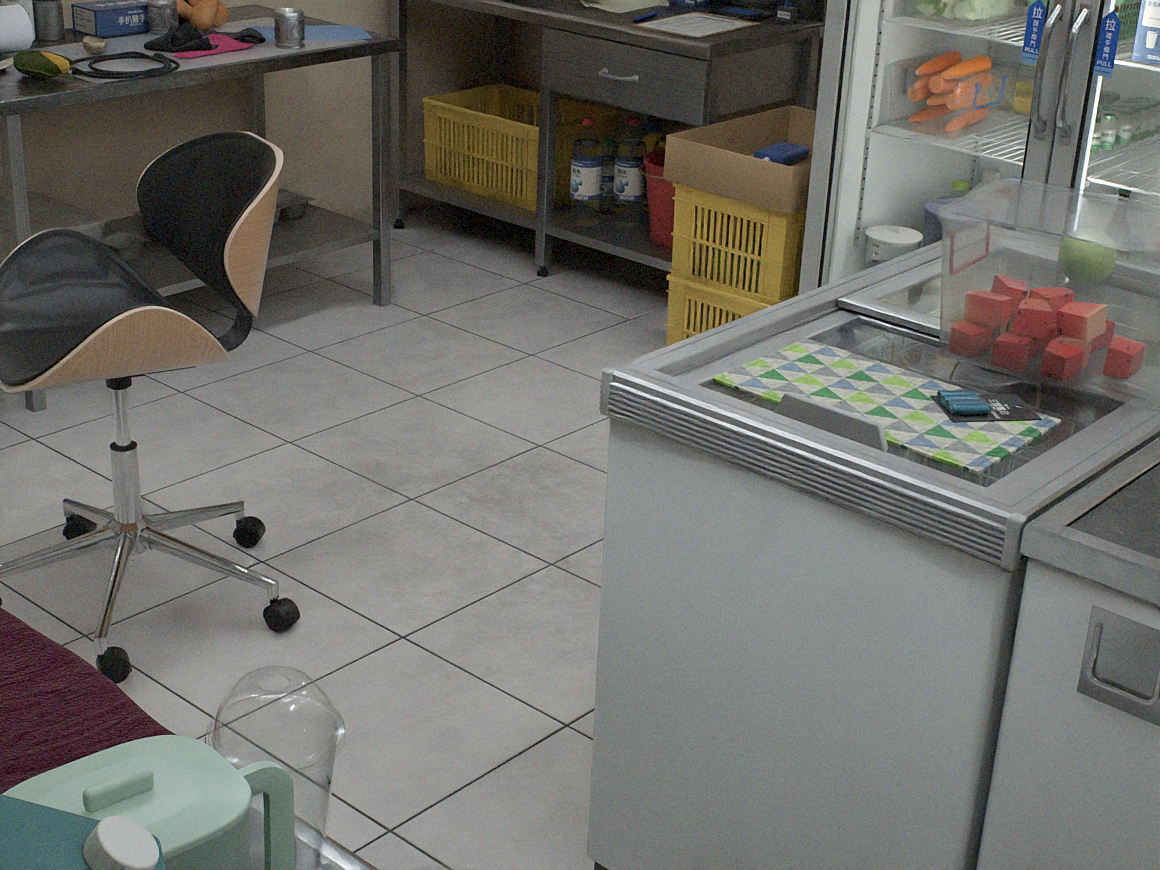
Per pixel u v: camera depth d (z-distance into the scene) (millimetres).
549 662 3152
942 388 2274
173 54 4270
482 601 3348
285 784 1097
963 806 2047
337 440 4016
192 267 3255
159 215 3237
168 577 3382
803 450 2053
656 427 2202
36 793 1020
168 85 4069
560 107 5473
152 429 4028
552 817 2724
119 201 4828
